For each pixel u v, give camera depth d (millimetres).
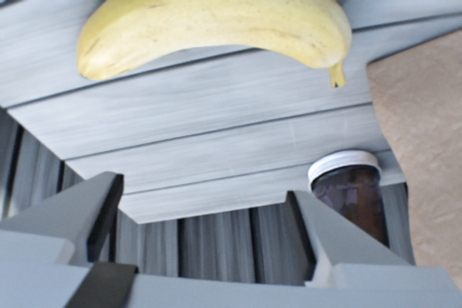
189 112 332
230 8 197
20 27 238
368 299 51
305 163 420
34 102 305
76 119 327
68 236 73
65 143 355
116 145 365
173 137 361
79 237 74
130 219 648
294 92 319
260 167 420
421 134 252
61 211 81
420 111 255
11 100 298
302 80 307
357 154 398
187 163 402
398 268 72
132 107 320
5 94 291
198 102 321
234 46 272
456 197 226
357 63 294
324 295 51
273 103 329
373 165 398
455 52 259
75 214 81
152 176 420
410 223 234
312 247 88
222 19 201
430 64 265
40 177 727
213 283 50
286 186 463
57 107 311
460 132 240
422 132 252
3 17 230
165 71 289
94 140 355
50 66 271
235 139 371
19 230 72
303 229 94
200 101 320
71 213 81
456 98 247
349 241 85
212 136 364
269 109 336
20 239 65
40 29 242
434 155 243
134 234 635
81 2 229
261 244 603
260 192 472
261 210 610
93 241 80
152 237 627
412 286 68
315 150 399
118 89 300
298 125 359
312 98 327
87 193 91
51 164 734
